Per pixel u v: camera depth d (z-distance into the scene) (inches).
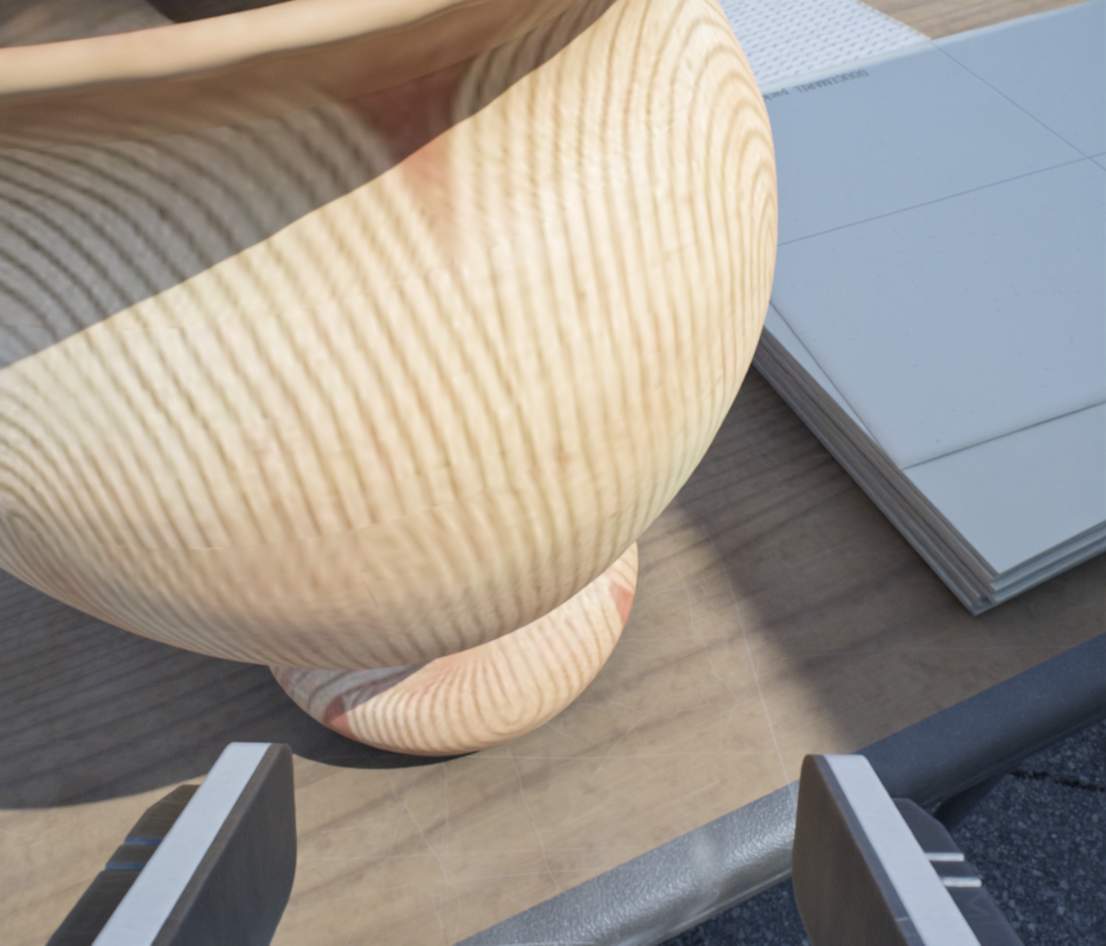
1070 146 19.80
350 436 5.42
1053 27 23.22
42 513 5.77
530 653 12.06
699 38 6.58
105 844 12.79
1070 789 39.99
